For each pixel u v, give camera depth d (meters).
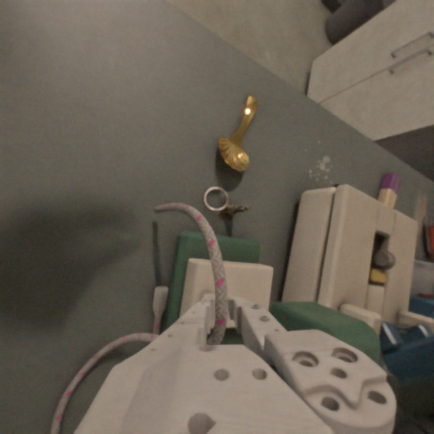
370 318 0.246
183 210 0.160
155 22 0.258
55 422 0.209
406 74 1.013
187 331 0.089
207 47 0.289
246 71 0.318
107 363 0.235
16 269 0.200
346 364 0.052
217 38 0.296
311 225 0.318
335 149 0.413
